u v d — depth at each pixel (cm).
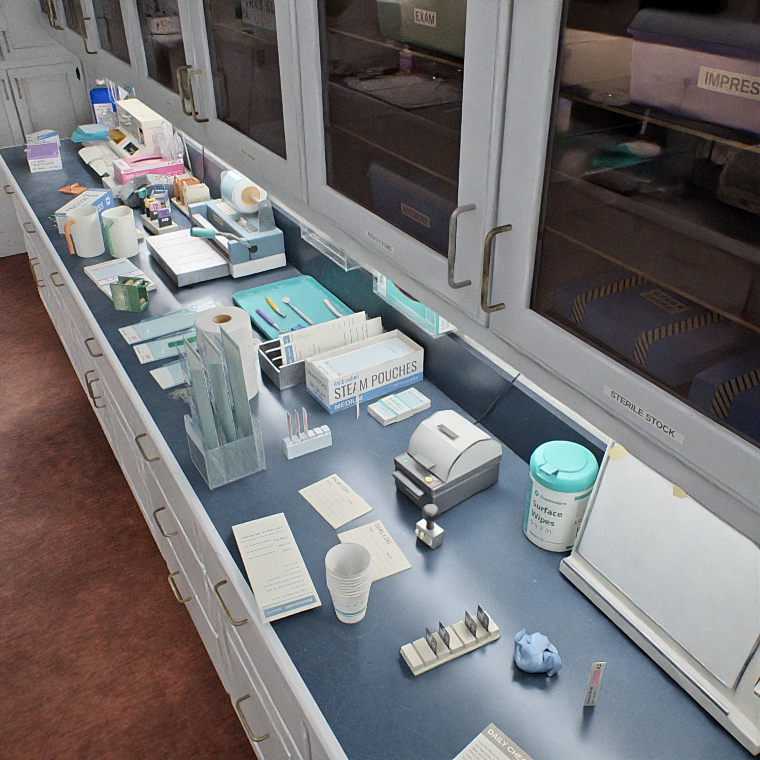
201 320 163.8
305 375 176.5
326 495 144.0
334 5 118.9
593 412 87.2
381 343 178.2
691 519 105.0
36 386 334.3
